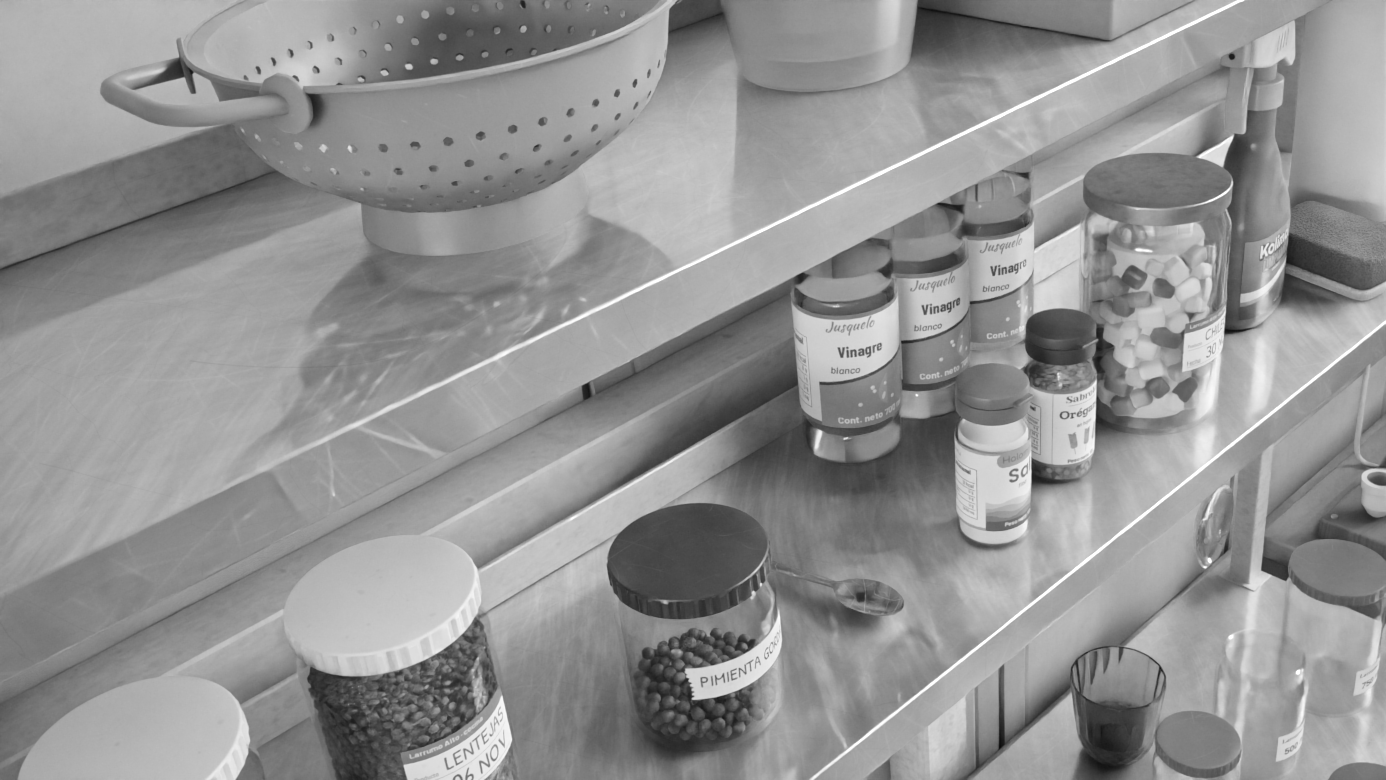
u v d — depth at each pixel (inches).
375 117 20.38
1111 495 36.17
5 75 26.81
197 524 17.79
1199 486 37.01
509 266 22.71
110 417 19.67
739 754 29.64
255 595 32.86
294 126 20.36
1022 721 62.30
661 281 21.91
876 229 25.02
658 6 22.18
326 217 25.16
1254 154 40.71
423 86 20.11
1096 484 36.63
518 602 34.64
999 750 61.46
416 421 19.58
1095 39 29.66
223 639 31.58
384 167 20.96
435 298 21.96
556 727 30.82
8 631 16.56
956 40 30.44
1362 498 65.49
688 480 37.88
